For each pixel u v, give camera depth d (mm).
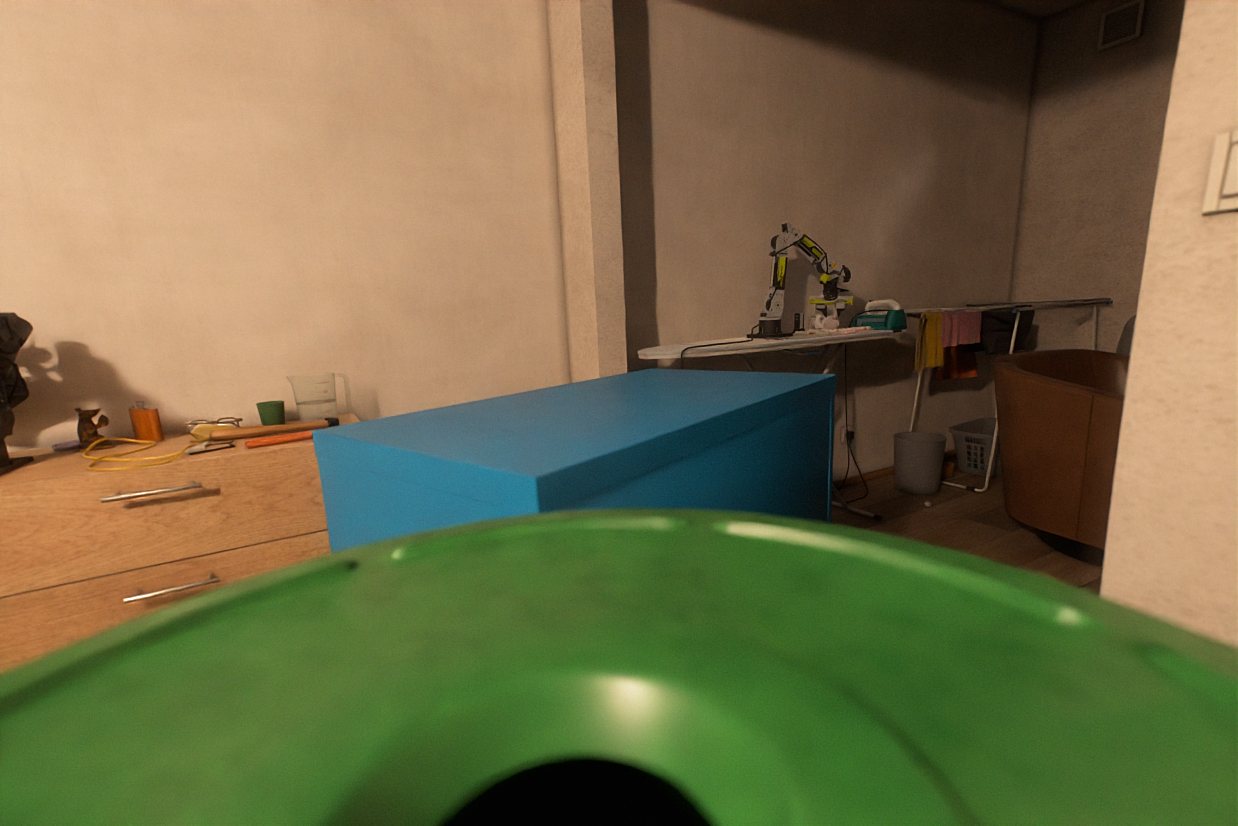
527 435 900
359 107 1807
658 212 2399
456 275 2025
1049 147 3560
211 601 395
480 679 271
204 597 401
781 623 332
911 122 3099
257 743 260
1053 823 204
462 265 2030
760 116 2591
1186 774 223
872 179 3016
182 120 1606
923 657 297
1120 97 3262
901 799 198
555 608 361
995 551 2381
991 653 298
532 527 481
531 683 272
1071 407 2166
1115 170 3315
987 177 3512
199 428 1562
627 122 2269
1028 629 318
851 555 415
